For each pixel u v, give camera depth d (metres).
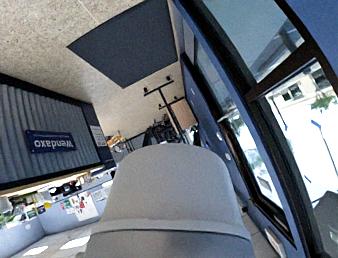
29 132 1.118
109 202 0.078
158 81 2.663
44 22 0.884
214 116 1.966
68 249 4.328
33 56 1.083
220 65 0.962
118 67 1.789
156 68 2.201
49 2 0.780
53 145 1.316
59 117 1.586
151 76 2.385
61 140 1.442
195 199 0.068
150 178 0.078
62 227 6.965
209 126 2.653
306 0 0.257
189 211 0.063
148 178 0.078
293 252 0.960
